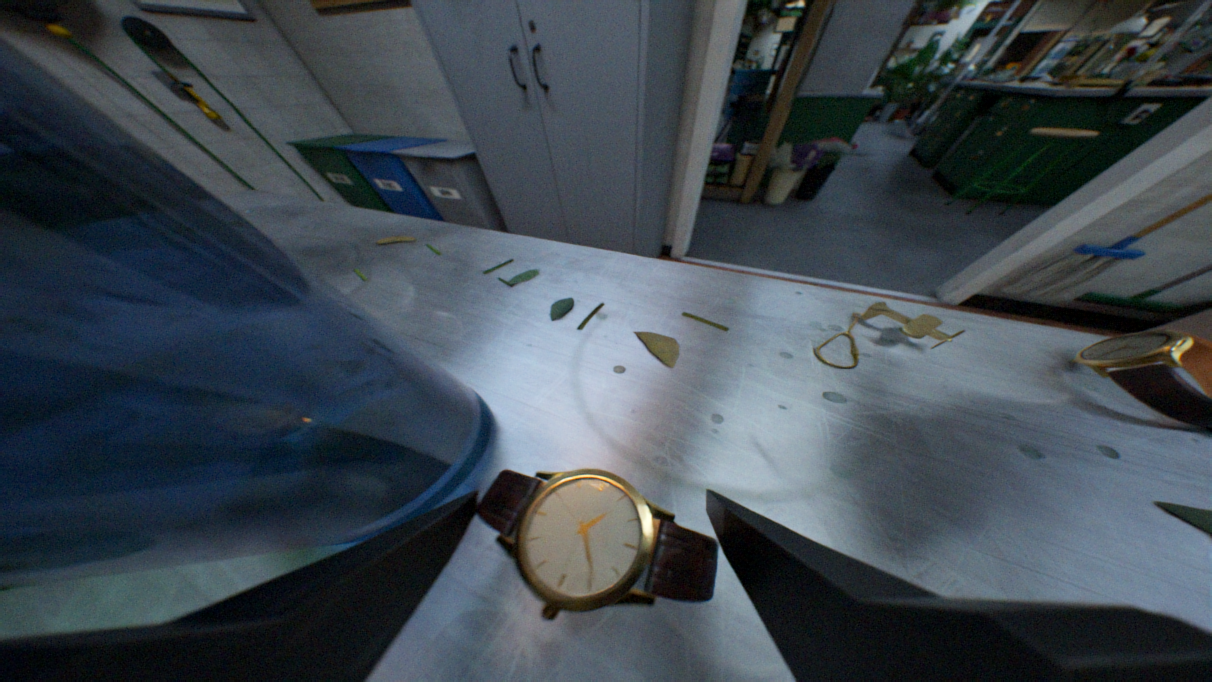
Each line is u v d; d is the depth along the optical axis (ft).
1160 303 3.651
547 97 3.330
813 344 0.672
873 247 6.372
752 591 0.241
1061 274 3.925
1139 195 3.093
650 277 0.902
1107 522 0.402
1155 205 3.111
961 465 0.462
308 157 5.714
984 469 0.457
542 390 0.583
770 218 7.713
